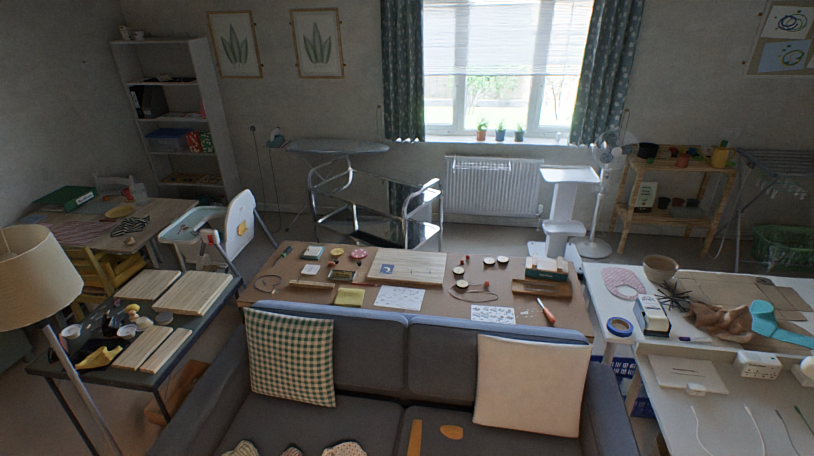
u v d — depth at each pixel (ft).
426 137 13.644
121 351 6.559
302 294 7.681
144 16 13.224
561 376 5.712
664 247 12.955
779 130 11.567
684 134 12.050
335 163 13.698
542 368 5.727
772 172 10.269
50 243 4.442
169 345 6.703
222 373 6.690
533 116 13.004
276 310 6.783
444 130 13.719
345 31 12.363
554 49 11.824
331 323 6.328
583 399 6.279
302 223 15.005
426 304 7.332
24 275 4.188
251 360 6.746
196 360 9.176
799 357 5.783
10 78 10.261
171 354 6.599
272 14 12.502
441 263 8.267
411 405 6.820
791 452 4.897
